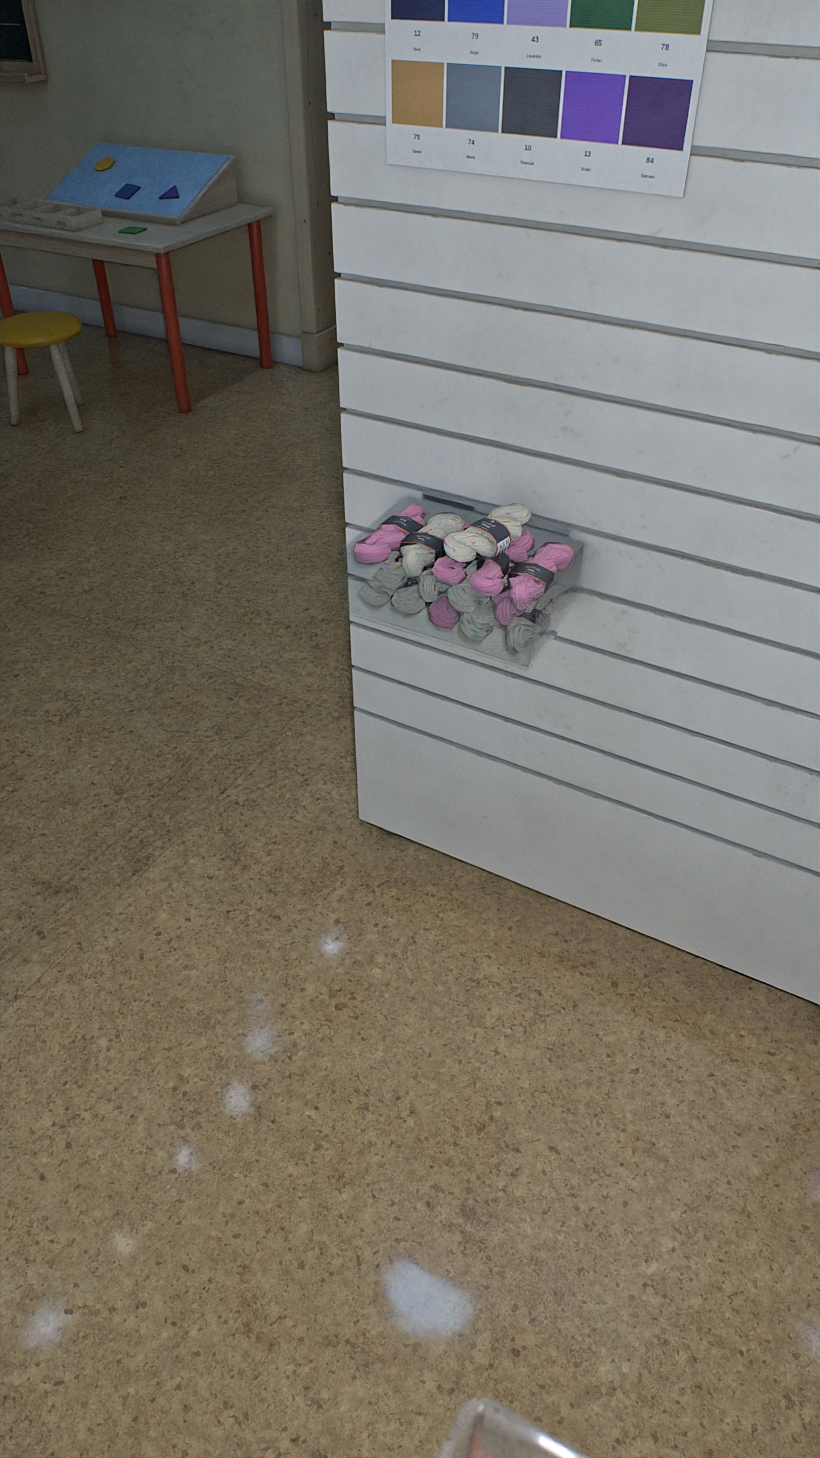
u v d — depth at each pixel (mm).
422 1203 1215
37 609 2251
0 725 1930
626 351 941
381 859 1660
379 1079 1346
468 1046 1386
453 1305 1123
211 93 3028
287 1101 1320
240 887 1611
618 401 982
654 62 787
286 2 2732
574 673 1202
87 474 2793
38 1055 1371
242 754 1865
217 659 2100
